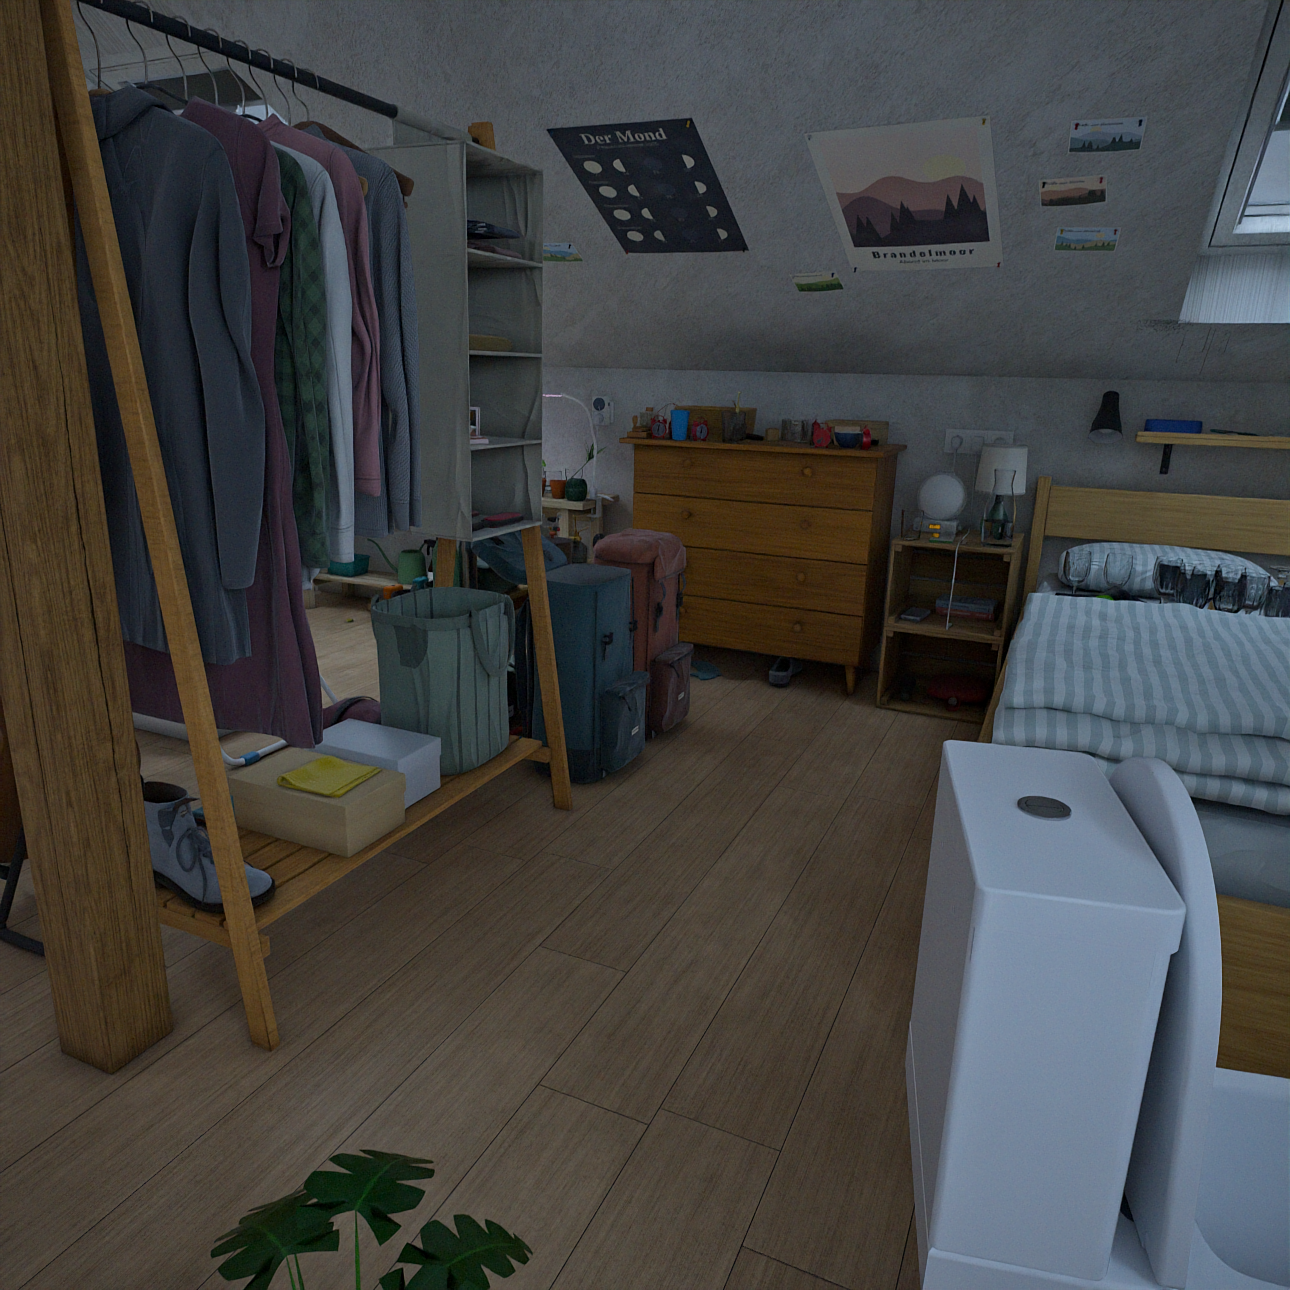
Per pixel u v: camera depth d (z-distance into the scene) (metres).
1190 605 2.098
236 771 2.644
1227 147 2.045
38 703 1.352
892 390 3.417
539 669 2.387
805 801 2.541
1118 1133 0.774
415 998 1.712
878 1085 1.527
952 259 2.641
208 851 1.690
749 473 3.313
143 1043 1.558
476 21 2.126
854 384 3.468
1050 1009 0.758
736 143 2.353
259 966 1.546
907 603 3.382
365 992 1.725
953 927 0.851
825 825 2.407
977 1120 0.798
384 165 1.579
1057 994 0.753
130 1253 1.210
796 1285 1.188
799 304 3.055
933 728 3.093
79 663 1.365
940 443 3.392
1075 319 2.818
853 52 1.996
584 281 3.191
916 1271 1.211
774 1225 1.272
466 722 2.193
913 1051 1.082
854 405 3.485
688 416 3.348
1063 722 1.479
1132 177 2.191
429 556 4.460
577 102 2.323
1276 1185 1.048
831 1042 1.624
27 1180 1.314
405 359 1.653
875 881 2.146
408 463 1.695
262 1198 1.295
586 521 4.066
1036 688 1.530
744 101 2.203
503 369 2.210
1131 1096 0.763
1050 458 3.255
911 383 3.385
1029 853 0.798
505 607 2.253
